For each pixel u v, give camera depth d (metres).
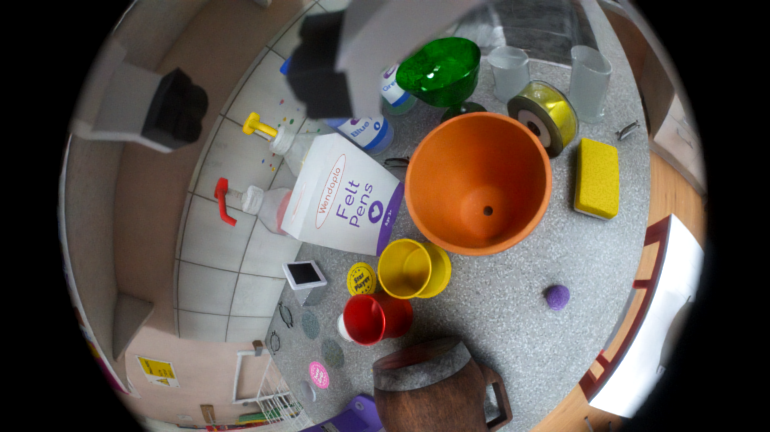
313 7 0.259
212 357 0.353
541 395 0.124
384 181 0.305
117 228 0.132
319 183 0.218
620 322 0.303
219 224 0.316
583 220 0.175
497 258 0.237
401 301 0.282
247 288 0.402
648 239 0.166
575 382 0.101
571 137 0.166
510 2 0.372
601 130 0.168
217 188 0.227
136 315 0.137
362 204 0.276
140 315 0.149
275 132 0.190
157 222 0.214
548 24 0.349
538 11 0.327
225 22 0.172
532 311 0.186
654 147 0.344
